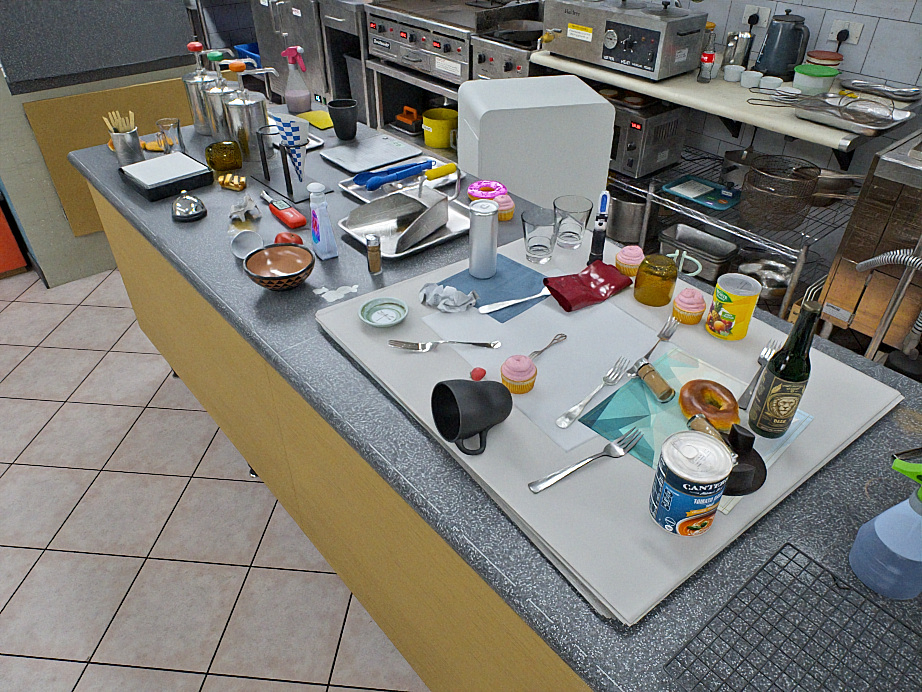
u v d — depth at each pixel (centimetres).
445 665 123.4
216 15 566.4
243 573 184.2
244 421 170.7
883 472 99.3
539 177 254.3
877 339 198.3
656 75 253.2
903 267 204.4
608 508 91.4
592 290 134.4
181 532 195.0
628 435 102.4
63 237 294.6
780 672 75.1
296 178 183.8
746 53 265.1
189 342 184.0
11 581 181.7
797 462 98.5
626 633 78.7
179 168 178.7
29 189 277.3
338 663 164.2
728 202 271.3
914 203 195.1
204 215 165.0
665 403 108.4
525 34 305.1
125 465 215.8
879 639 76.7
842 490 96.5
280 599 178.0
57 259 297.2
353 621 173.1
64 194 284.1
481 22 323.7
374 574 135.4
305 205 171.2
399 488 97.9
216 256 149.8
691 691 73.3
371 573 136.8
